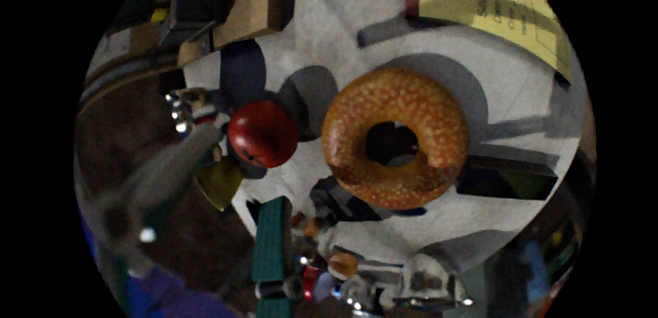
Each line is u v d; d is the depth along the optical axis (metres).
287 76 0.119
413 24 0.066
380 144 0.117
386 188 0.098
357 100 0.075
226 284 0.330
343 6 0.075
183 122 0.144
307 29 0.092
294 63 0.110
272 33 0.102
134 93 0.281
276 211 0.095
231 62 0.135
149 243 0.413
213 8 0.074
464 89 0.072
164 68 0.142
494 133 0.073
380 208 0.152
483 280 0.443
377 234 0.177
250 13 0.081
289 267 0.070
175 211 0.576
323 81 0.109
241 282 0.358
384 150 0.118
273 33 0.102
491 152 0.080
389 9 0.066
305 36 0.095
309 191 0.187
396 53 0.080
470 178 0.078
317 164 0.157
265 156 0.107
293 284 0.064
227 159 0.215
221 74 0.151
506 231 0.096
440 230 0.133
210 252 0.852
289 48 0.105
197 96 0.114
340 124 0.086
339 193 0.166
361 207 0.163
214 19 0.081
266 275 0.064
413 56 0.077
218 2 0.074
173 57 0.142
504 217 0.092
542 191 0.051
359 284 0.234
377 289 0.289
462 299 0.080
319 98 0.118
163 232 0.512
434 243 0.146
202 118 0.119
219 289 0.311
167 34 0.064
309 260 0.160
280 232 0.082
